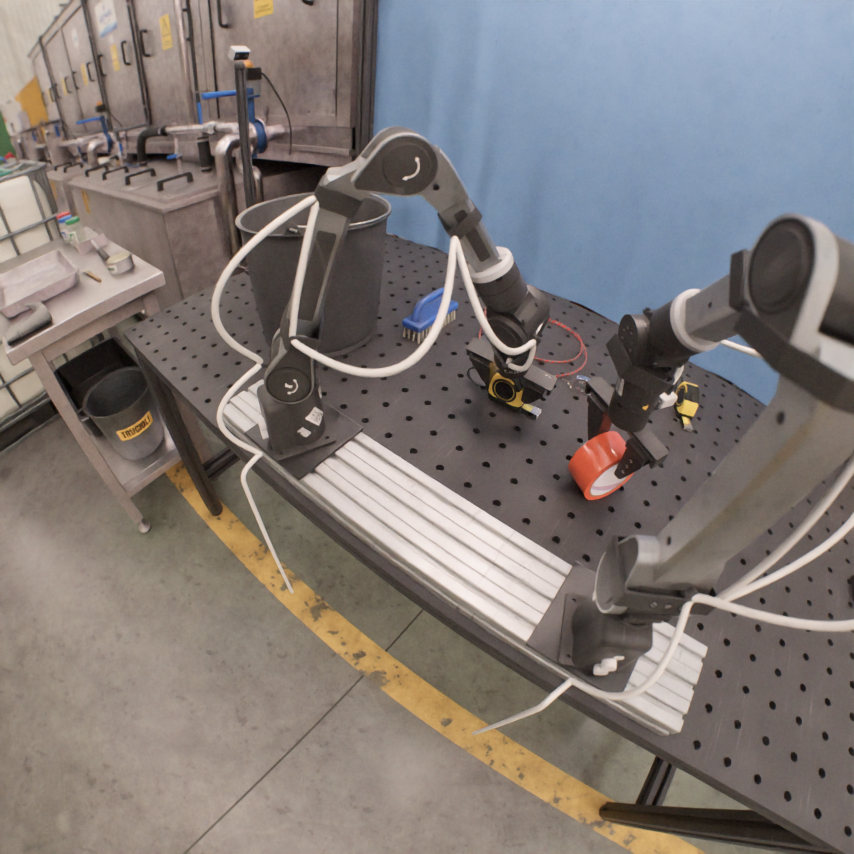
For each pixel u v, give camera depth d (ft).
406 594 1.797
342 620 3.925
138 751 2.658
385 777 2.856
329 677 3.491
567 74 2.364
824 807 0.890
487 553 1.630
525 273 3.681
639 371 1.352
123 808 2.276
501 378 2.349
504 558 1.617
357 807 2.641
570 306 3.484
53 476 4.685
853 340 0.514
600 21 1.977
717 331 0.942
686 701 1.170
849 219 1.719
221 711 3.095
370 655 3.689
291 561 4.341
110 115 7.965
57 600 3.505
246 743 2.924
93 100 8.178
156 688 3.119
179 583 3.961
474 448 2.208
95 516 4.365
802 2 1.244
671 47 1.842
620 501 2.009
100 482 4.739
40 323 2.404
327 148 4.685
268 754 2.885
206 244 5.401
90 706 2.830
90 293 2.825
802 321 0.490
